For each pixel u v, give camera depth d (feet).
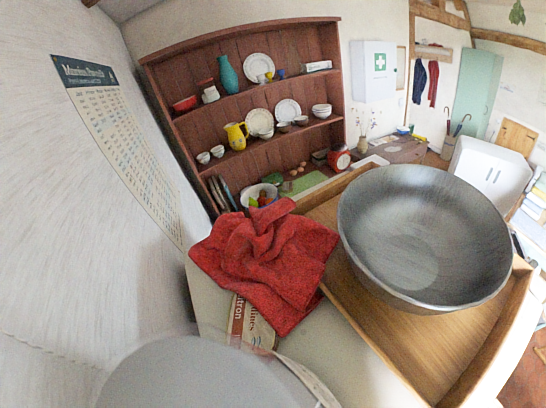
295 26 2.893
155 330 0.732
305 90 4.067
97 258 0.587
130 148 1.337
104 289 0.554
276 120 4.244
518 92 5.435
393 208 1.105
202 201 4.388
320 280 0.890
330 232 1.131
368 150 5.733
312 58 3.614
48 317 0.272
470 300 0.568
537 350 2.493
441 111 8.009
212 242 1.197
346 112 5.059
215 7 2.243
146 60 1.906
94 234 0.621
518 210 3.110
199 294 1.095
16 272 0.221
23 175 0.301
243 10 2.475
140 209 1.177
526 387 2.113
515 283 0.682
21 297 0.213
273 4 2.581
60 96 0.512
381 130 6.128
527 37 2.687
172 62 2.527
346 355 0.755
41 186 0.380
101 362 0.368
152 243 1.152
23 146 0.302
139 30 1.918
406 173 0.989
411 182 1.012
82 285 0.452
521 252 2.486
